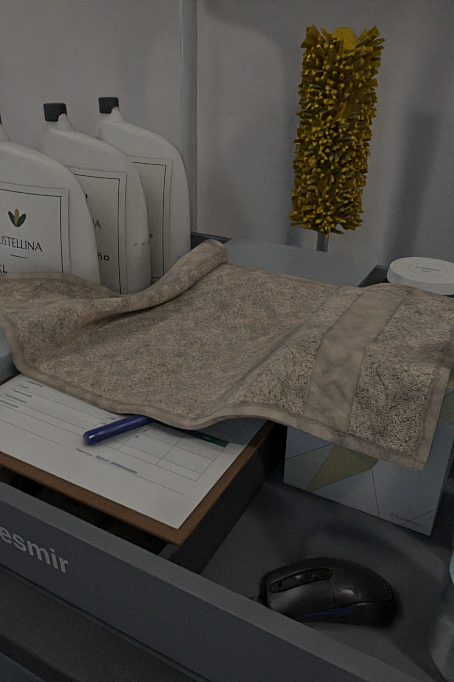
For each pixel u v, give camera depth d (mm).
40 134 1092
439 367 361
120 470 383
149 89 940
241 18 822
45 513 340
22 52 1033
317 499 437
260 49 827
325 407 379
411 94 757
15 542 364
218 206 969
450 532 409
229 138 908
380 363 366
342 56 648
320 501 435
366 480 412
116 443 409
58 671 336
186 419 407
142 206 650
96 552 321
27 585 386
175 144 960
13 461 392
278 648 276
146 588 311
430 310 433
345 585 340
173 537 334
